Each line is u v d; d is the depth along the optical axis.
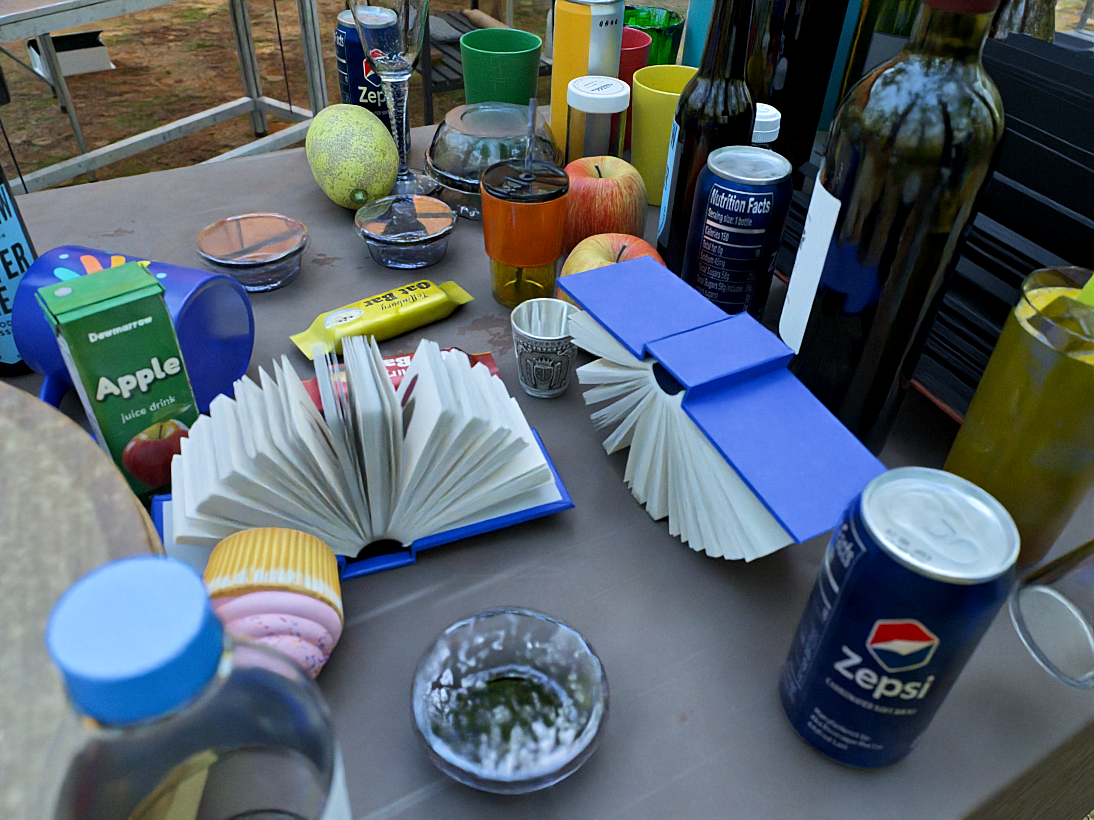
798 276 0.432
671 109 0.673
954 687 0.377
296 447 0.372
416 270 0.636
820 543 0.440
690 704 0.365
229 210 0.698
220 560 0.347
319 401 0.493
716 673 0.377
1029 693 0.376
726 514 0.383
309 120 2.720
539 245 0.561
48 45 2.332
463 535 0.416
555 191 0.542
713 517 0.394
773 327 0.596
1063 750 0.366
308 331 0.551
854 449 0.374
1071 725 0.365
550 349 0.492
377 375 0.374
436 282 0.624
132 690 0.142
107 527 0.271
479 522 0.421
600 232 0.622
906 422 0.520
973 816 0.338
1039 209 0.473
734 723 0.359
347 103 0.746
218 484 0.359
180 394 0.416
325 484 0.385
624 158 0.813
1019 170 0.516
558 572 0.418
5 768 0.222
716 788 0.337
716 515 0.391
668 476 0.420
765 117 0.621
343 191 0.668
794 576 0.422
